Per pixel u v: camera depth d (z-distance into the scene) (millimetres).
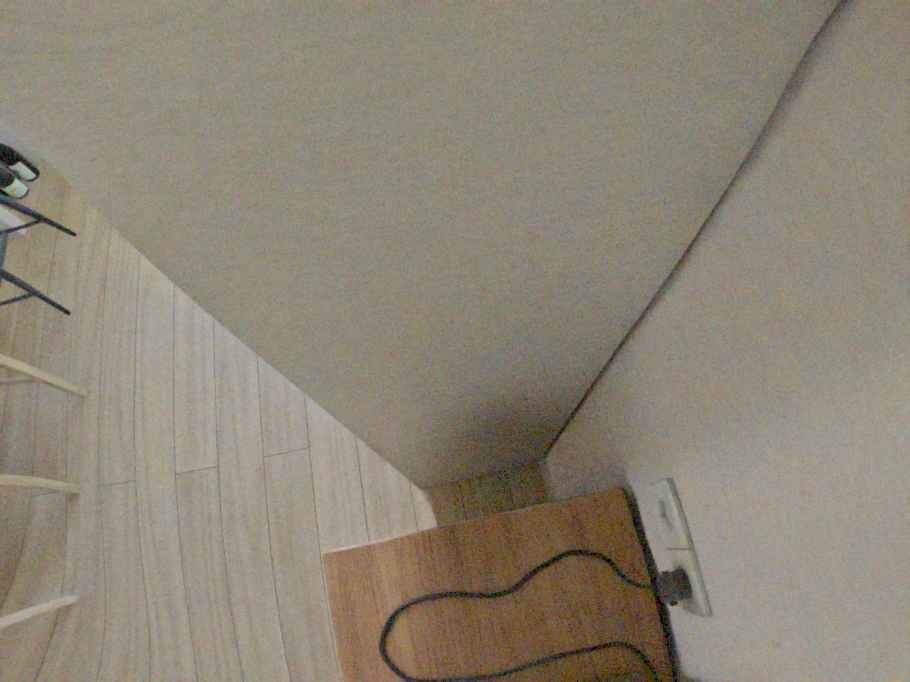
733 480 449
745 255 370
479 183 290
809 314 311
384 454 954
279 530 1536
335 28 189
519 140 265
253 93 207
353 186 271
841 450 296
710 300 432
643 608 676
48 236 2010
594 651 658
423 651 668
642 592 684
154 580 1480
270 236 295
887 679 301
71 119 191
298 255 318
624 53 226
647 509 701
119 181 231
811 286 304
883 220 232
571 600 686
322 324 411
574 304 481
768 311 355
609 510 729
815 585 335
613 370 723
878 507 267
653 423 617
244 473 1606
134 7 158
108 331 1820
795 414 343
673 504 580
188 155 228
